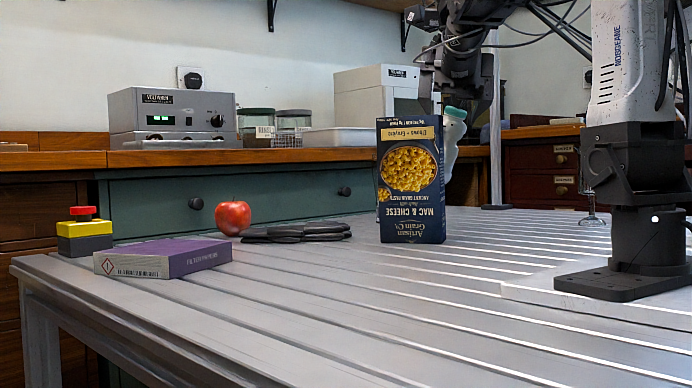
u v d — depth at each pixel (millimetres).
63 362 1057
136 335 524
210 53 1793
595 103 551
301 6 2026
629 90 516
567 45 2325
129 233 1133
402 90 1835
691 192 523
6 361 995
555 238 928
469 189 1913
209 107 1413
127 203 1129
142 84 1651
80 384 1077
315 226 986
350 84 1902
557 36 2356
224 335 457
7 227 992
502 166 2539
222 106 1437
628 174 513
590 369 359
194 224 1226
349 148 1480
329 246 926
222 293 608
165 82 1697
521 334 434
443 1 851
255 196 1327
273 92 1954
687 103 523
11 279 997
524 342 416
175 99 1354
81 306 643
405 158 907
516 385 338
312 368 377
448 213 1403
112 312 579
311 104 2065
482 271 677
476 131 2312
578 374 351
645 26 517
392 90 1805
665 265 503
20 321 1008
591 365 365
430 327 460
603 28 543
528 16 2449
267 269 738
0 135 1401
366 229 1133
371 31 2257
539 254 780
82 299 655
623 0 518
